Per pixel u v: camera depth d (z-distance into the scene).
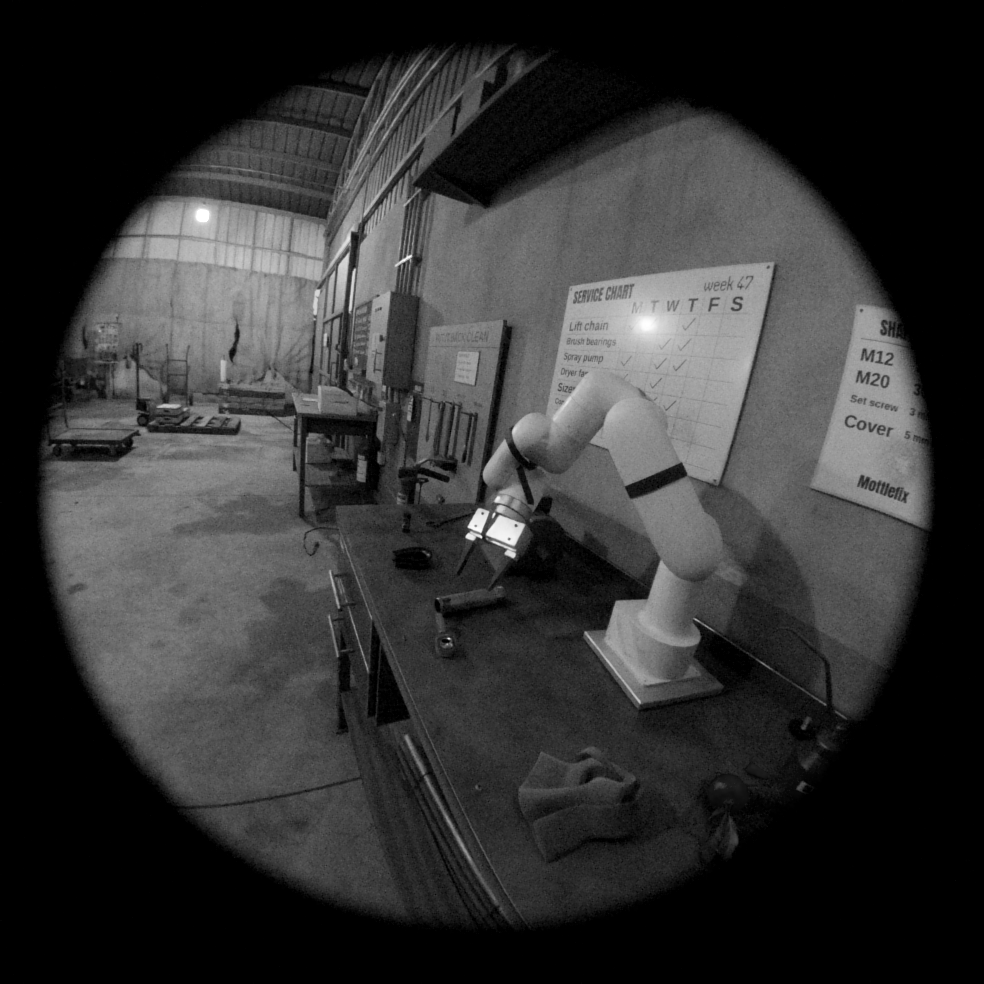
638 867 0.345
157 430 5.050
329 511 3.427
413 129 3.022
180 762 1.109
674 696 0.590
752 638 0.682
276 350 8.329
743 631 0.699
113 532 2.394
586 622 0.795
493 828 0.379
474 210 1.691
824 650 0.570
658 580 0.632
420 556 0.948
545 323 1.244
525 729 0.518
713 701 0.609
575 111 0.942
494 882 0.338
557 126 1.032
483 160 1.306
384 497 3.030
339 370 4.571
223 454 4.561
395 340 2.341
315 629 1.934
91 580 1.864
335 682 1.629
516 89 0.884
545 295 1.243
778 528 0.649
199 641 1.678
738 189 0.674
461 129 1.137
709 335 0.753
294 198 7.220
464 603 0.753
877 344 0.493
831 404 0.570
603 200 1.003
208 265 7.241
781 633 0.636
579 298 1.090
